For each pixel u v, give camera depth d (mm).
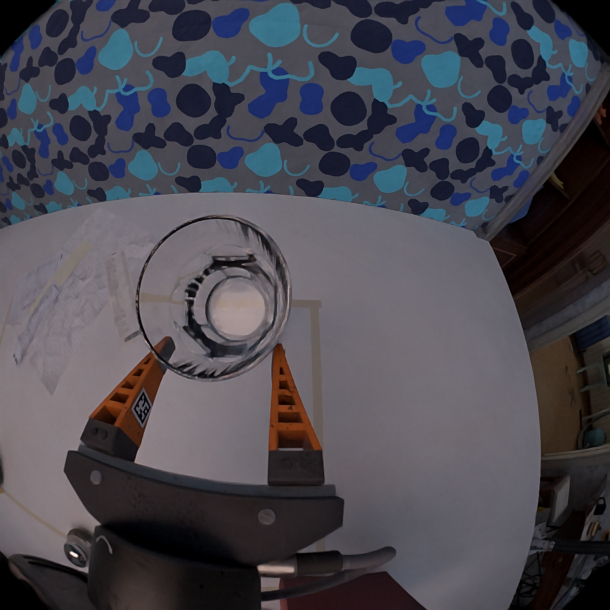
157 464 253
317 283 418
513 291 887
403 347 390
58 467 193
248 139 375
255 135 369
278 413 94
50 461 191
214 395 313
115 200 445
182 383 312
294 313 387
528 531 221
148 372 103
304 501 61
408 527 254
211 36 179
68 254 362
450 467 305
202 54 206
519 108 227
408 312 422
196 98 280
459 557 216
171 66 210
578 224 479
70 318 310
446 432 332
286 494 68
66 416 240
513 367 408
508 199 456
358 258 457
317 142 389
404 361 379
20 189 280
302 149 404
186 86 254
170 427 281
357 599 143
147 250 396
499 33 103
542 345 1270
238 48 209
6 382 210
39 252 348
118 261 375
